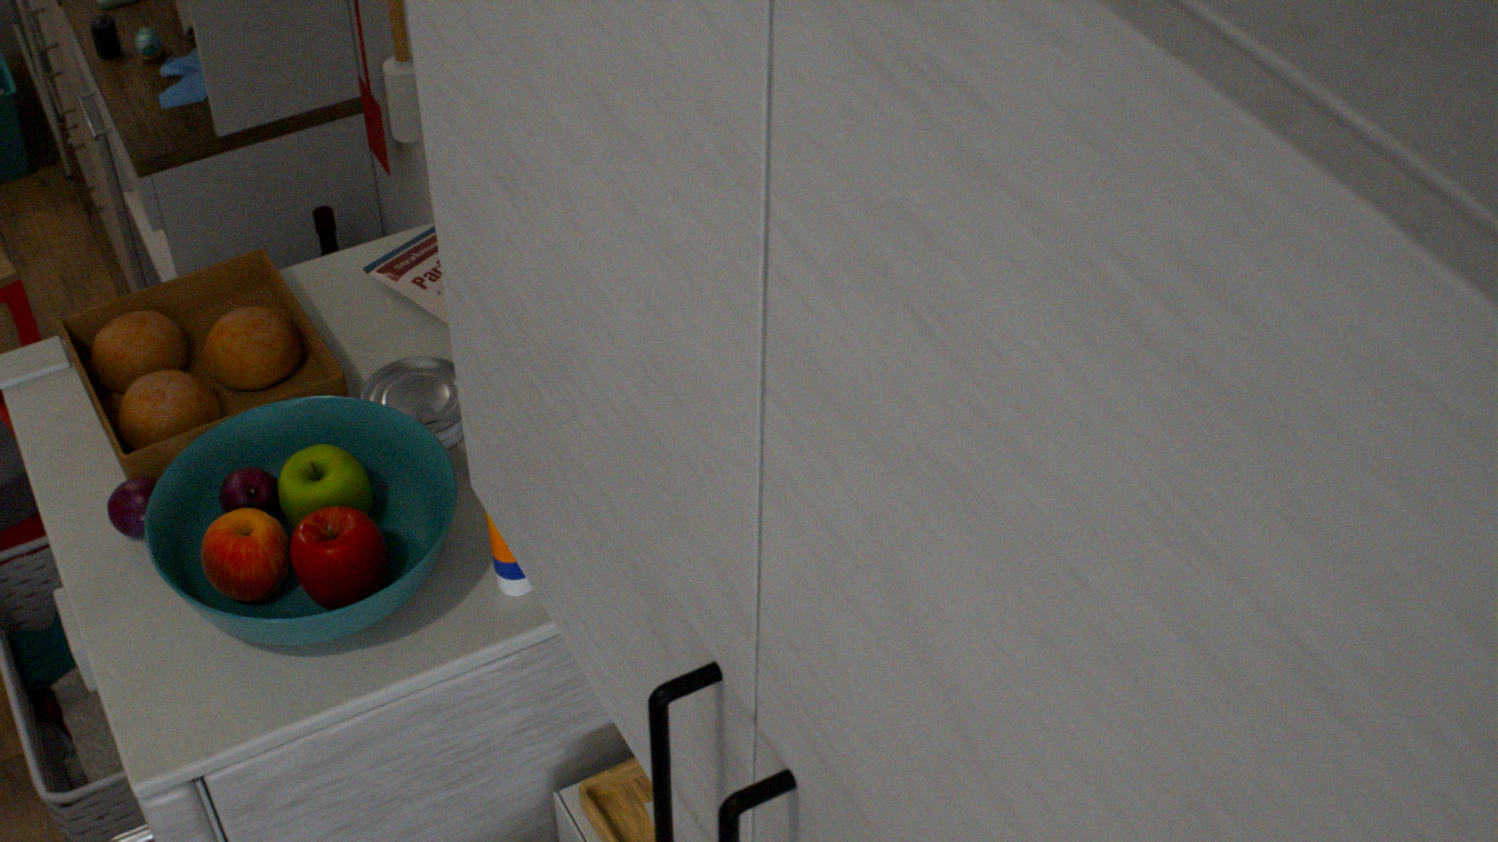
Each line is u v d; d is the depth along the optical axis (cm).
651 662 90.7
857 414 57.3
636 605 89.6
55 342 157.5
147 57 263.2
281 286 158.8
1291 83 36.4
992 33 42.6
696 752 88.7
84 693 266.6
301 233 267.5
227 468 141.0
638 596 88.6
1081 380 44.3
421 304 160.8
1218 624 42.2
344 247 273.4
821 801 73.6
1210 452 40.2
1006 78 42.7
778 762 77.1
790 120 54.5
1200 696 44.0
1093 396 44.0
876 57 48.2
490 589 137.3
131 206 307.7
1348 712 38.5
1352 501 36.1
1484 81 36.1
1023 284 45.3
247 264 161.6
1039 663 51.5
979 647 54.8
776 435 64.4
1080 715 50.2
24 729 246.5
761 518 69.4
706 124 60.6
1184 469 41.4
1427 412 33.1
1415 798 37.2
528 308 89.3
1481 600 33.4
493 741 140.2
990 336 47.7
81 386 154.3
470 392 107.8
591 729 146.0
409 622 134.6
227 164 252.9
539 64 74.8
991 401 48.9
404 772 136.8
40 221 379.7
